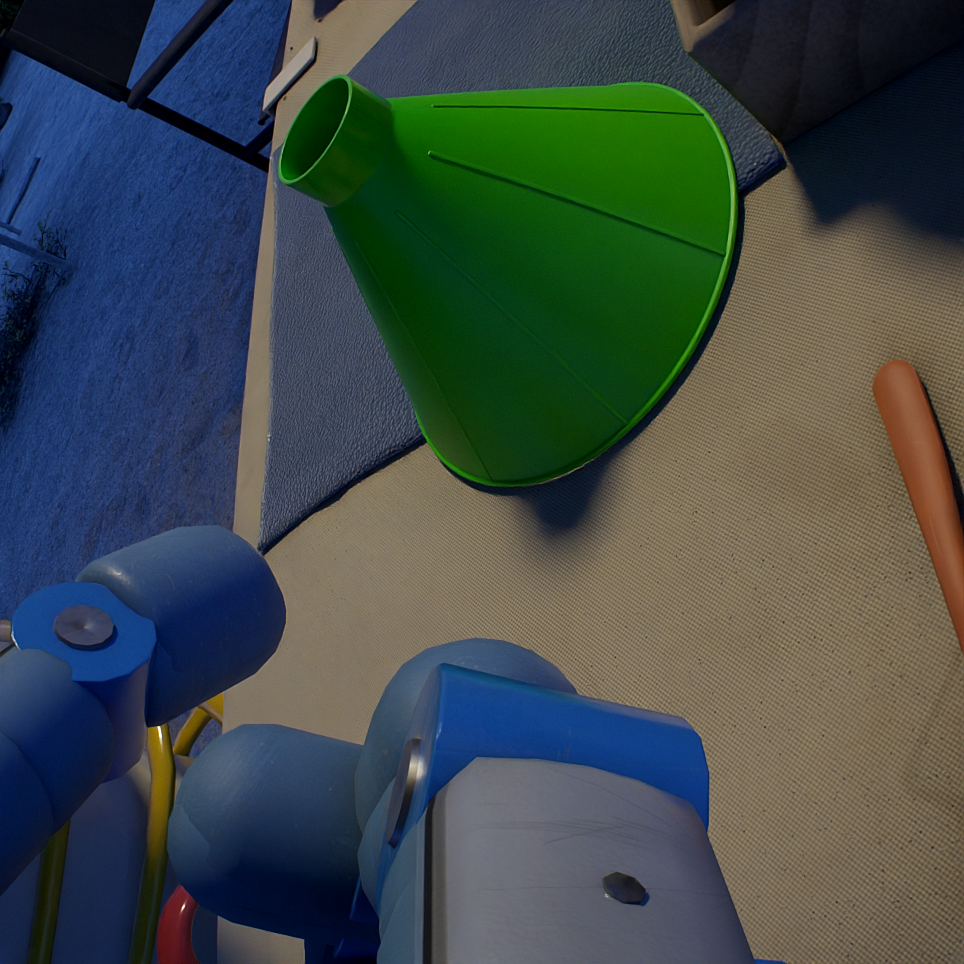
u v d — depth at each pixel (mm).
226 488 2158
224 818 85
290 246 505
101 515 2757
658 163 277
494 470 316
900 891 185
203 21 1199
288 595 401
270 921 86
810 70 245
